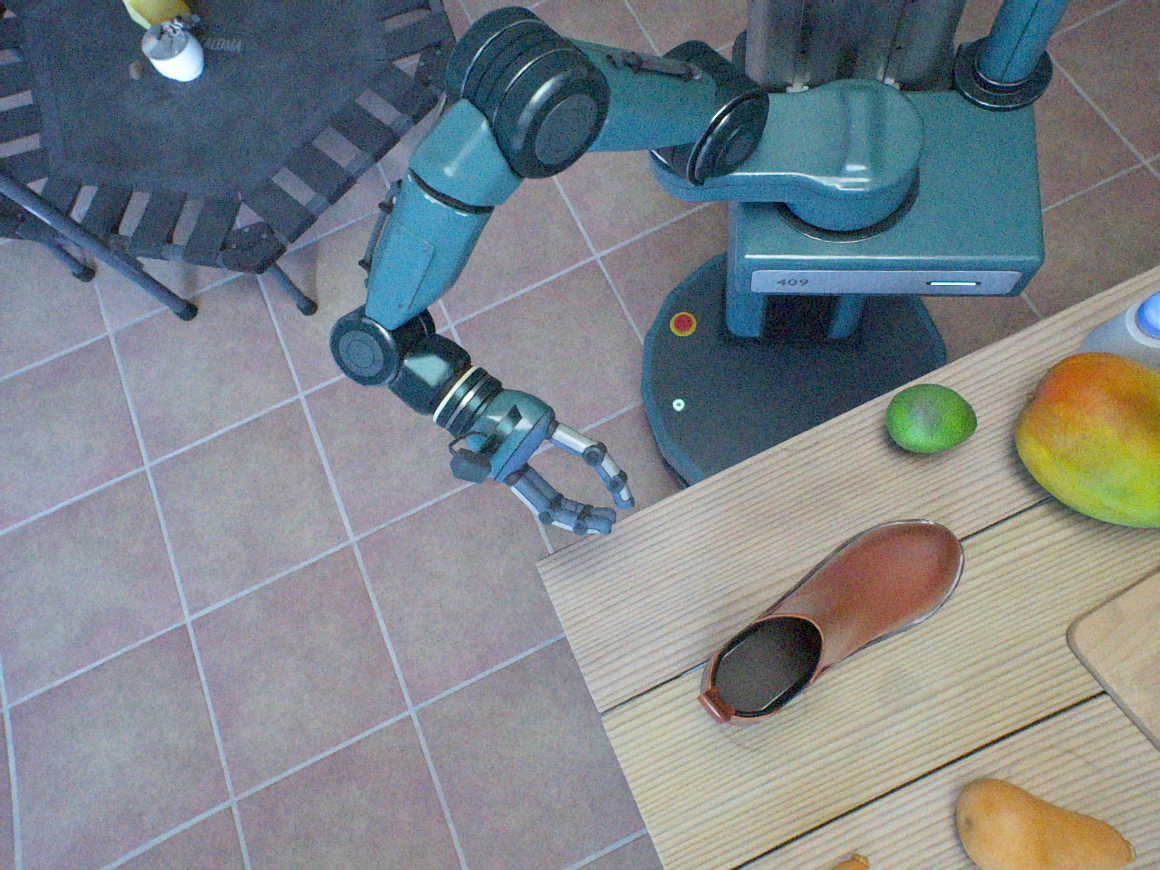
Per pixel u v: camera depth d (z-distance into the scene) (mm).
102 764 1698
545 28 592
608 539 844
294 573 1773
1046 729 742
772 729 768
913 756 747
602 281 1906
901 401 778
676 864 743
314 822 1609
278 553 1792
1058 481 737
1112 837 689
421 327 704
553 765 1586
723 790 757
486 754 1607
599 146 649
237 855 1609
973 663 765
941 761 743
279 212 1758
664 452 1548
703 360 1551
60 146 1893
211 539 1822
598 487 1749
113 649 1771
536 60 570
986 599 781
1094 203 1814
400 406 1868
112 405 1962
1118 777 726
